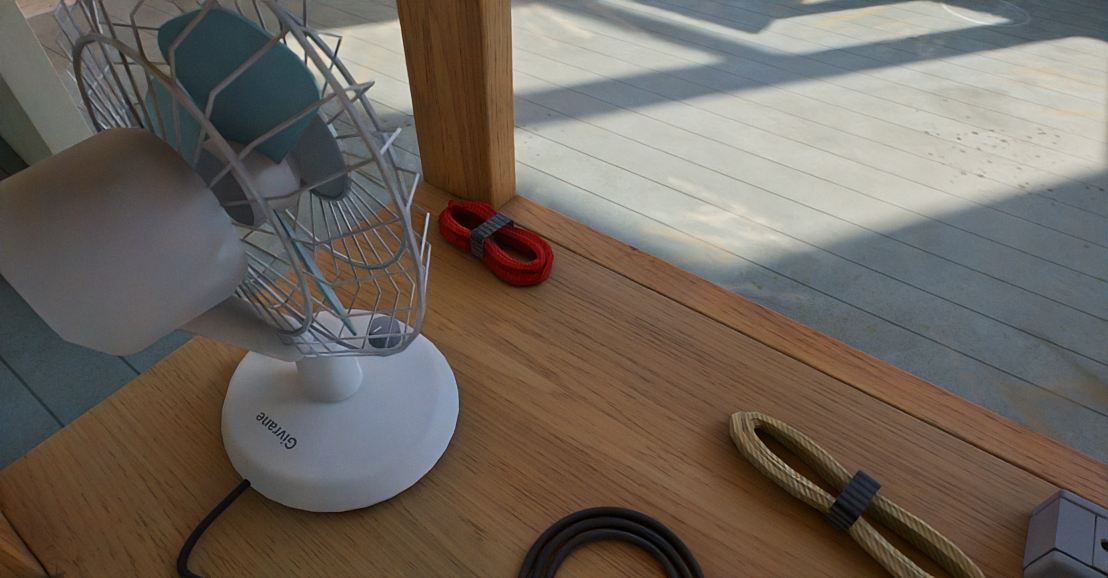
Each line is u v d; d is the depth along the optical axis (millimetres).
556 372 430
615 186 920
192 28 186
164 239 214
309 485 342
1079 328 730
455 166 547
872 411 409
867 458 384
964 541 347
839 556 341
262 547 341
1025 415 642
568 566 336
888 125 1060
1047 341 715
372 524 351
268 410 369
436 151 550
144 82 1139
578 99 1106
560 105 1090
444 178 567
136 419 398
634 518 352
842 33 1335
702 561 339
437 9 448
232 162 201
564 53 1240
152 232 211
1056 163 984
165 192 214
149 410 403
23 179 203
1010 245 837
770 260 809
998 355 699
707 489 369
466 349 443
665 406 411
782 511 359
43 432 613
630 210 880
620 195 905
